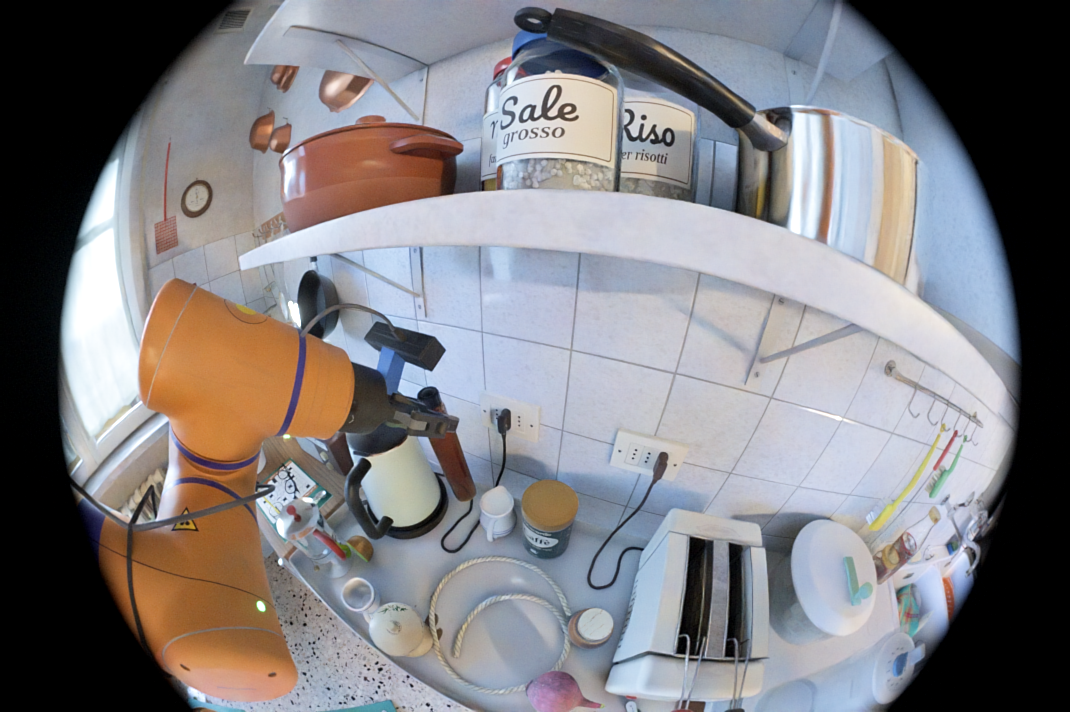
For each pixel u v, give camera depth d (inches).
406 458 16.61
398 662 9.87
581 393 16.83
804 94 4.67
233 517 4.06
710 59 6.01
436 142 7.05
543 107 3.89
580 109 3.87
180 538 2.00
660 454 15.82
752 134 3.67
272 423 6.15
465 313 17.51
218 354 4.21
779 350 11.03
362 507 13.76
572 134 4.13
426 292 17.99
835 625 5.54
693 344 12.93
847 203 2.68
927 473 6.61
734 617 9.07
